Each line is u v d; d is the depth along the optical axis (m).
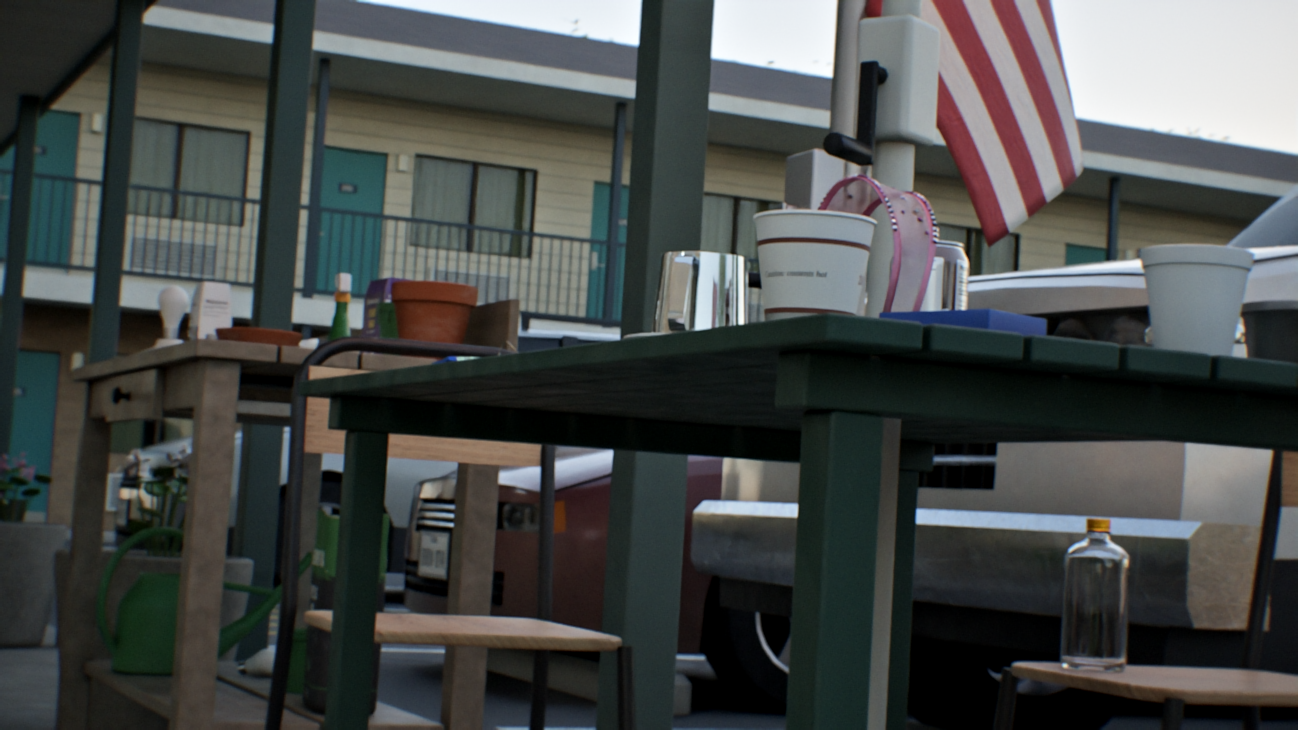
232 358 3.399
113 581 4.666
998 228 2.974
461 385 1.908
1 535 7.186
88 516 4.414
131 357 3.886
